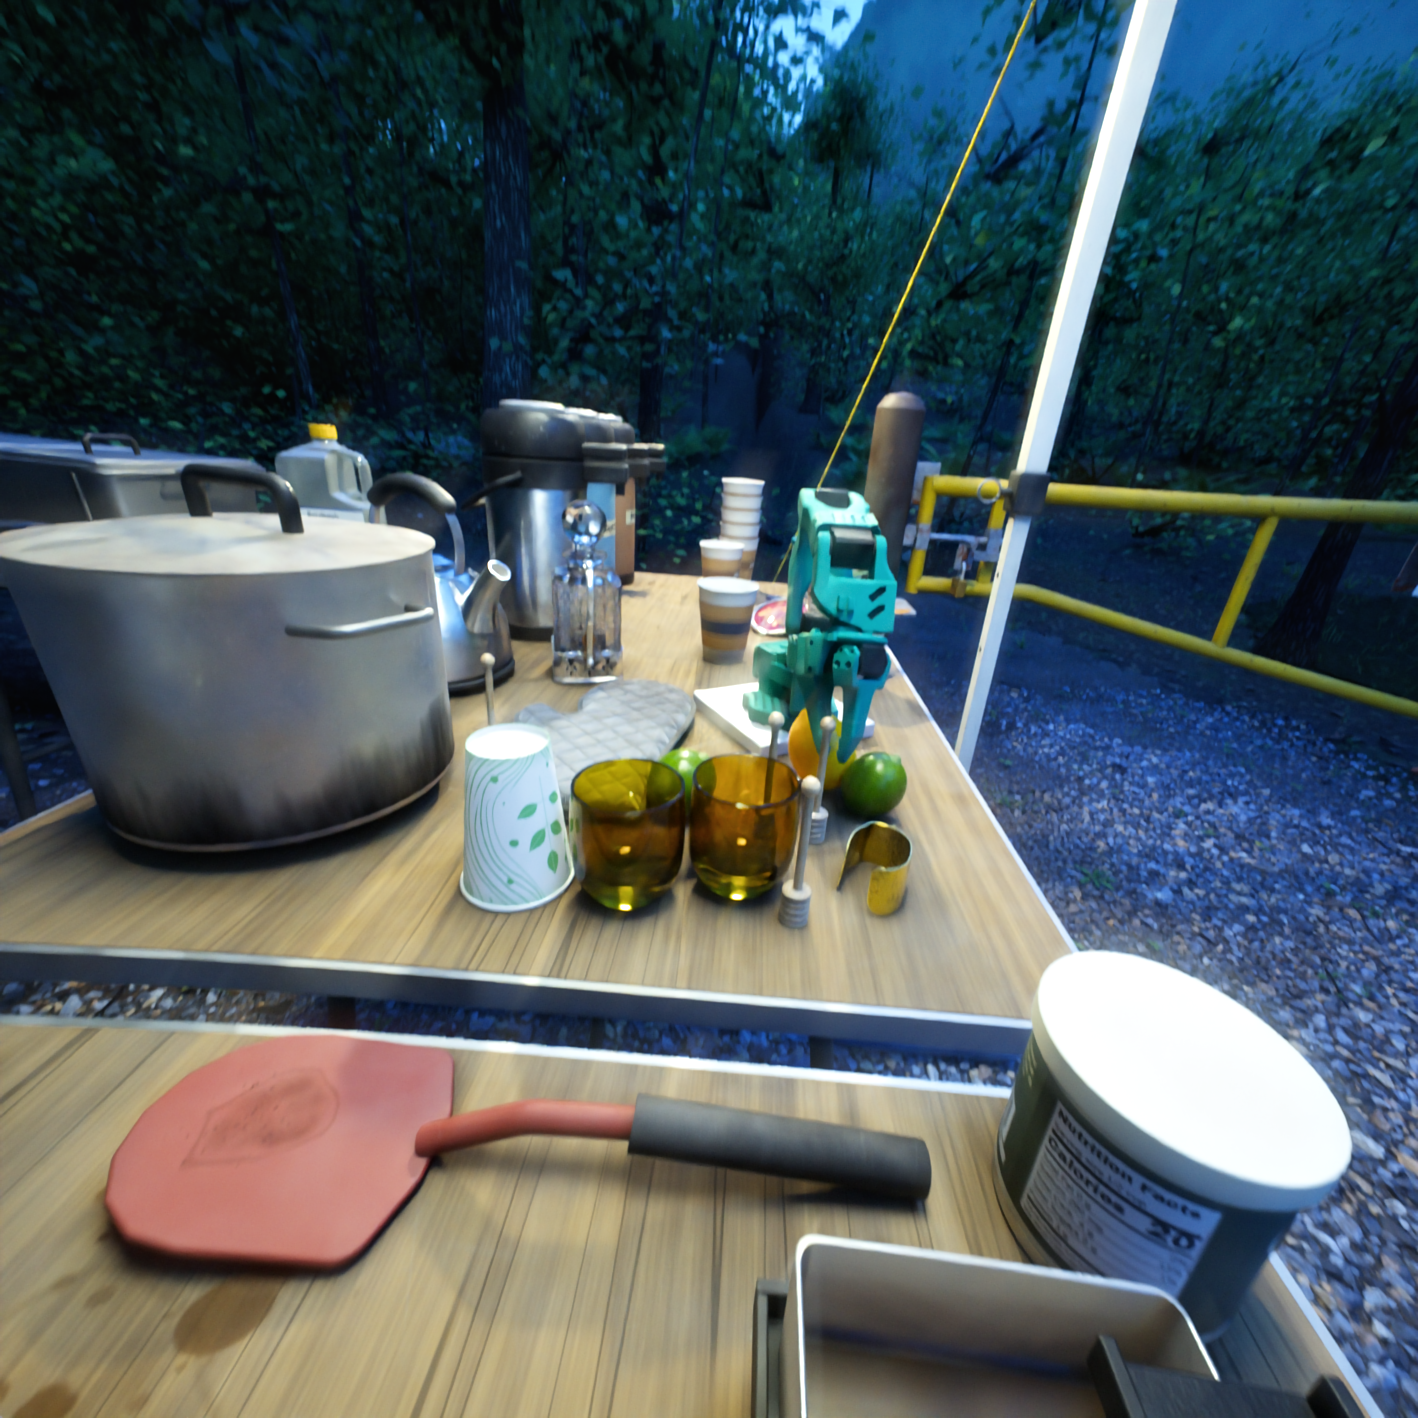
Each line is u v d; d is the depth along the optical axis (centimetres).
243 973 37.8
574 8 398.9
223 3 562.5
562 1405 21.7
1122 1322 18.8
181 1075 31.1
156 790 41.1
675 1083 32.0
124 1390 21.8
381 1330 23.1
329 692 42.4
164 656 37.6
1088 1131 22.8
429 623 49.5
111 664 37.7
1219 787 232.5
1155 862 185.0
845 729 48.4
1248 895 174.1
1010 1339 19.6
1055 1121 24.1
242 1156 26.6
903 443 144.1
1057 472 966.7
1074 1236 24.1
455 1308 23.7
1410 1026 137.4
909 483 148.8
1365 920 168.4
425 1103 29.6
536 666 86.6
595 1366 22.5
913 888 47.8
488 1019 120.7
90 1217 26.0
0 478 110.7
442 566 73.7
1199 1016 25.3
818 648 48.3
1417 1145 113.4
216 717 39.6
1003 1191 27.5
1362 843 204.3
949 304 451.9
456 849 48.3
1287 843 201.0
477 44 427.2
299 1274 24.4
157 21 575.5
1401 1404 82.8
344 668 42.6
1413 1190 106.6
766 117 963.9
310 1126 28.0
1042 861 182.1
